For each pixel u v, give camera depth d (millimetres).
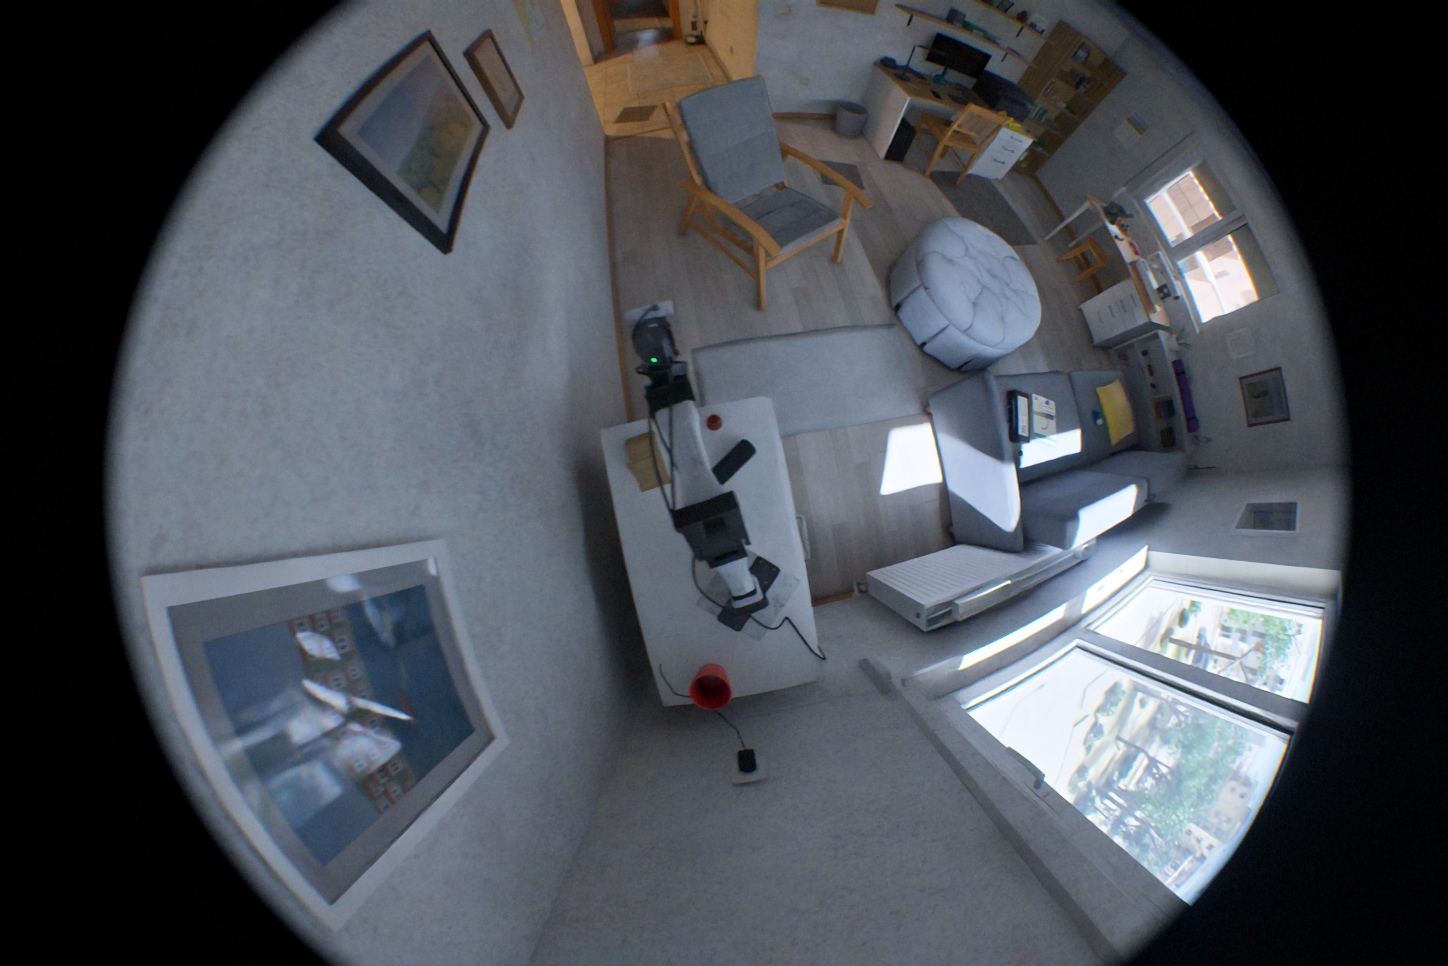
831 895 287
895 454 1859
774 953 189
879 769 571
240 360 94
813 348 1871
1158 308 1071
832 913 249
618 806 572
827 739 732
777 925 245
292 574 155
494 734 381
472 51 232
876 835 394
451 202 407
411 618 315
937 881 245
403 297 350
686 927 252
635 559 900
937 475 1856
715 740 819
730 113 1068
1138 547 943
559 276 1039
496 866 236
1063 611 862
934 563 1524
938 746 543
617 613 1113
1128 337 1584
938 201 1916
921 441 1861
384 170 213
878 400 1863
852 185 1310
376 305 295
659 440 908
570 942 189
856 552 1845
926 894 228
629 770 711
